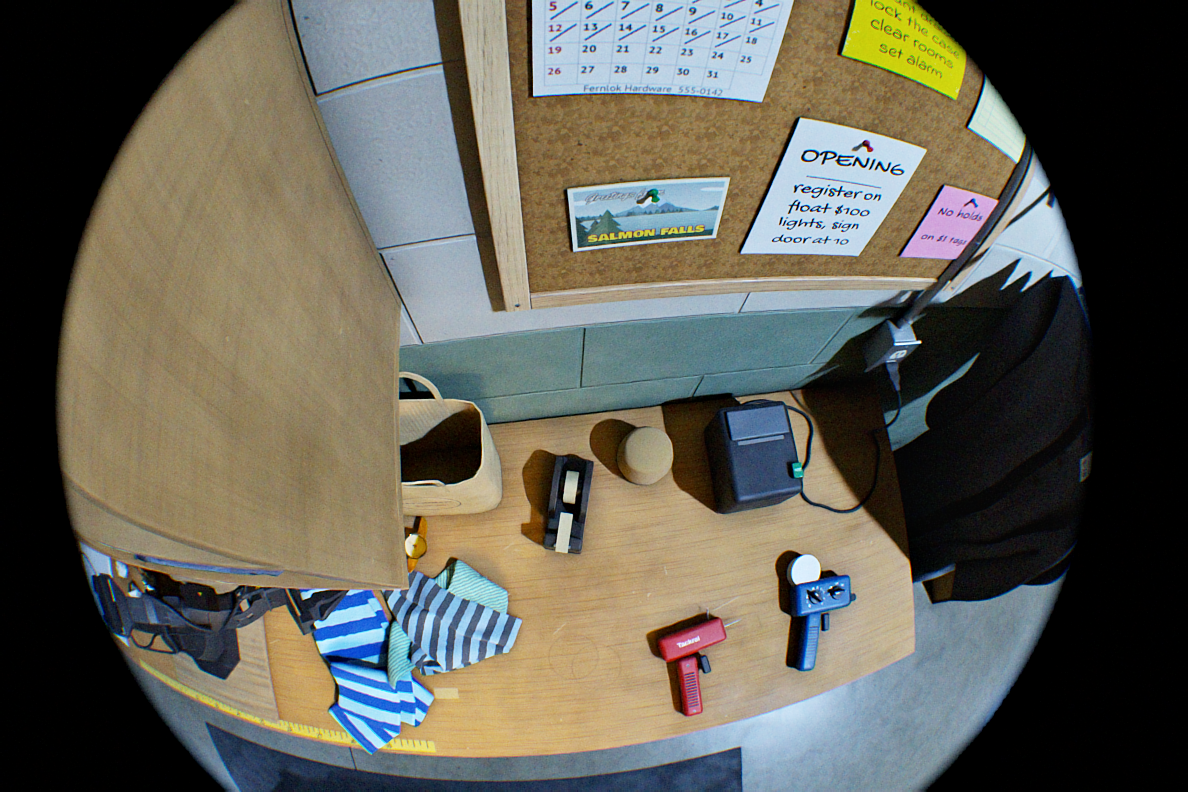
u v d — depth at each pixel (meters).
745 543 0.908
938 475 0.950
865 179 0.422
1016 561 0.622
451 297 0.584
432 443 0.894
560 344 0.727
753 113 0.355
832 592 0.831
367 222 0.442
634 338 0.736
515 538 0.908
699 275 0.581
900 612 0.850
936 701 1.489
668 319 0.695
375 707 0.765
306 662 0.806
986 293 0.679
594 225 0.478
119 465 0.111
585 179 0.422
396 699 0.777
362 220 0.431
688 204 0.460
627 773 1.484
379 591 0.866
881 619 0.848
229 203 0.197
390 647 0.799
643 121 0.364
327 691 0.788
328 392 0.338
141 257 0.126
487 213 0.463
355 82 0.292
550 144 0.379
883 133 0.360
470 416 0.790
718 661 0.834
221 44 0.133
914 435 1.723
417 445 0.902
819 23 0.254
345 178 0.379
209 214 0.178
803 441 0.974
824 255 0.556
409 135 0.357
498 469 0.888
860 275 0.601
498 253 0.496
